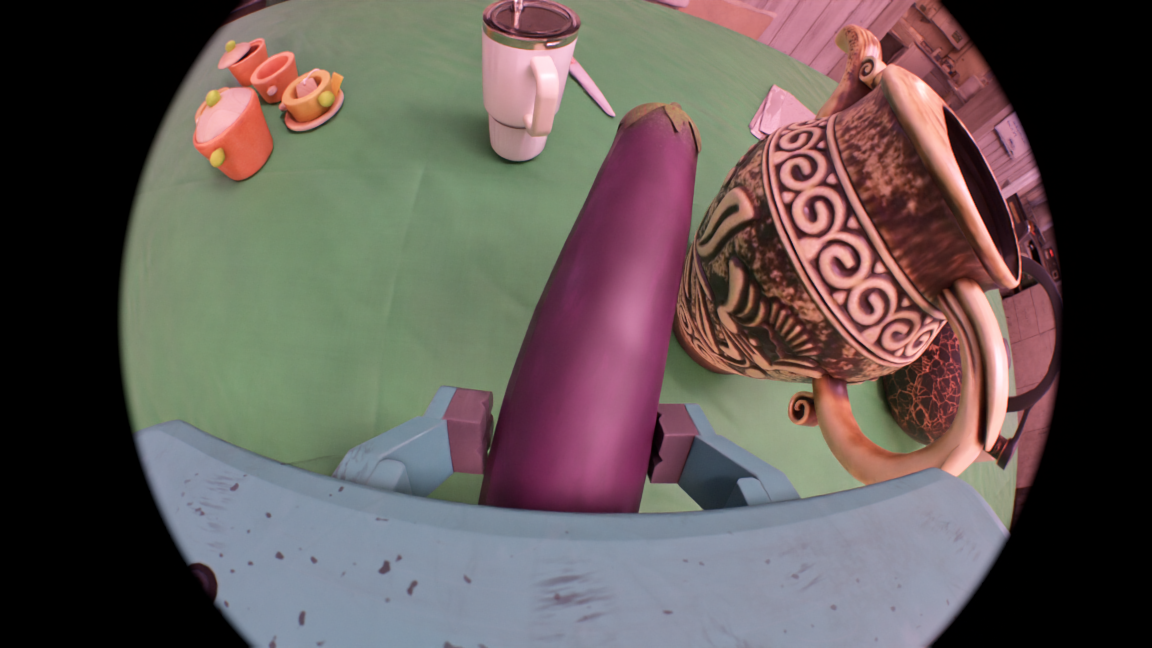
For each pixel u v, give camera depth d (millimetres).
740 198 143
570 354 80
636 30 389
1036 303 1517
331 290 217
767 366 168
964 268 78
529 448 75
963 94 1134
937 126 67
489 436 93
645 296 86
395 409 207
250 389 181
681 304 233
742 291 151
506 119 222
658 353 87
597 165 296
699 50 407
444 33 317
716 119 358
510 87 194
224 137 161
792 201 121
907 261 92
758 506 52
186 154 203
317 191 233
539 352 84
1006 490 355
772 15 865
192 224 193
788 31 1041
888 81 79
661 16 421
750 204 137
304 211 226
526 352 87
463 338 230
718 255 165
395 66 288
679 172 101
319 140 246
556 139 296
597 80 334
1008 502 352
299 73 262
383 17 311
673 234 95
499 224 260
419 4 330
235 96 157
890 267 98
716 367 250
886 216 93
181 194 193
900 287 100
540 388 79
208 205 202
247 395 179
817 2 863
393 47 296
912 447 296
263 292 202
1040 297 1463
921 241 85
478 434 80
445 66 299
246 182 218
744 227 143
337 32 291
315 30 286
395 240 238
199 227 195
